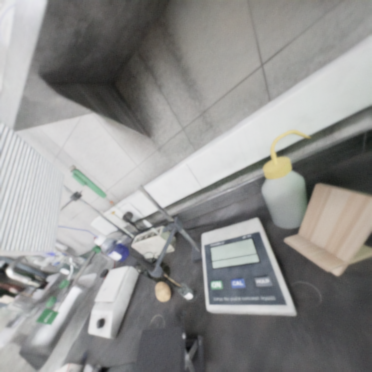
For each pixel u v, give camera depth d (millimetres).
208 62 288
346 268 228
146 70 311
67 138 454
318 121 285
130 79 326
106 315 434
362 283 208
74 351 486
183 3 244
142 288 490
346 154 342
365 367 166
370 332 179
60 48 169
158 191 479
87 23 168
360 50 220
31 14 132
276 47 260
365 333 180
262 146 333
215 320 291
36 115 230
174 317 349
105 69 265
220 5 240
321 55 258
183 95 331
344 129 325
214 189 495
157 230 526
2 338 1142
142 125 378
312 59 263
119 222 642
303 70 274
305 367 190
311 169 379
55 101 236
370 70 230
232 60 280
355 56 223
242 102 322
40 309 968
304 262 266
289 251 293
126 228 755
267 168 267
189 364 237
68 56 185
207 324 295
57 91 201
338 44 247
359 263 223
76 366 404
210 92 319
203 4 242
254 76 291
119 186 558
